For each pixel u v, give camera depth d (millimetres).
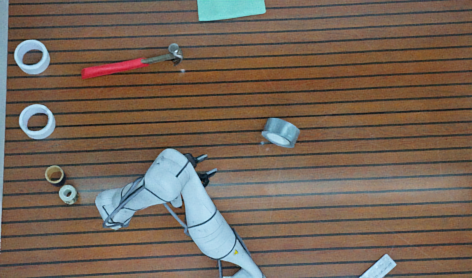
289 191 2365
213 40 2506
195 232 1829
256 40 2508
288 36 2514
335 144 2410
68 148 2396
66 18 2522
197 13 2533
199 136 2412
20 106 2433
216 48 2499
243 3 2536
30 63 2475
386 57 2496
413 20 2535
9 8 2529
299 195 2362
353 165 2391
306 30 2520
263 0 2544
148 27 2517
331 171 2385
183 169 1736
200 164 2386
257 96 2453
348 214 2347
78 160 2385
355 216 2345
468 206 2359
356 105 2448
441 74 2481
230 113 2435
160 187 1710
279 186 2369
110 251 2306
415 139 2418
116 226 1985
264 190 2365
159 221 2333
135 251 2307
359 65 2487
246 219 2338
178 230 2326
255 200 2355
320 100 2451
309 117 2435
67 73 2467
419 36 2519
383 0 2554
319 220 2340
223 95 2452
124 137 2408
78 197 2352
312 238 2324
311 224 2336
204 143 2406
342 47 2505
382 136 2419
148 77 2467
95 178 2369
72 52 2488
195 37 2509
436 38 2517
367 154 2402
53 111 2430
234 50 2497
